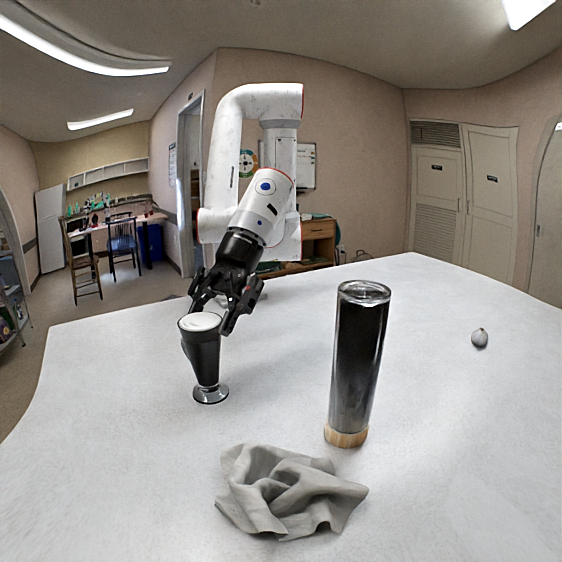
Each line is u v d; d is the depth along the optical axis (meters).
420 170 3.549
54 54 1.726
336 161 3.083
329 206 3.208
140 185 5.447
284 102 0.731
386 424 0.471
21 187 3.205
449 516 0.260
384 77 2.907
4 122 3.125
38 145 3.767
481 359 0.619
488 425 0.409
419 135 3.403
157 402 0.517
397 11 1.413
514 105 2.080
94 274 3.884
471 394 0.509
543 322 0.743
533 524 0.257
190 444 0.429
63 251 4.402
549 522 0.261
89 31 1.583
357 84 2.897
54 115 2.797
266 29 1.674
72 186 4.514
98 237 4.767
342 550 0.238
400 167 3.614
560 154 1.916
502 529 0.249
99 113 3.133
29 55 1.892
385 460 0.395
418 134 3.531
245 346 0.717
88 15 1.488
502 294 1.000
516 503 0.270
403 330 0.778
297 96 0.723
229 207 0.664
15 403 1.347
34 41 1.667
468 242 3.196
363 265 1.319
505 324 0.769
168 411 0.498
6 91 2.420
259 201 0.545
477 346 0.676
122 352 0.667
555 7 1.597
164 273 4.028
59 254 4.288
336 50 2.173
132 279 3.817
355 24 1.549
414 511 0.279
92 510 0.261
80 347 0.663
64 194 4.244
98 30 1.564
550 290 2.203
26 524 0.259
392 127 3.357
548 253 2.164
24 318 2.186
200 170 2.599
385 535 0.251
